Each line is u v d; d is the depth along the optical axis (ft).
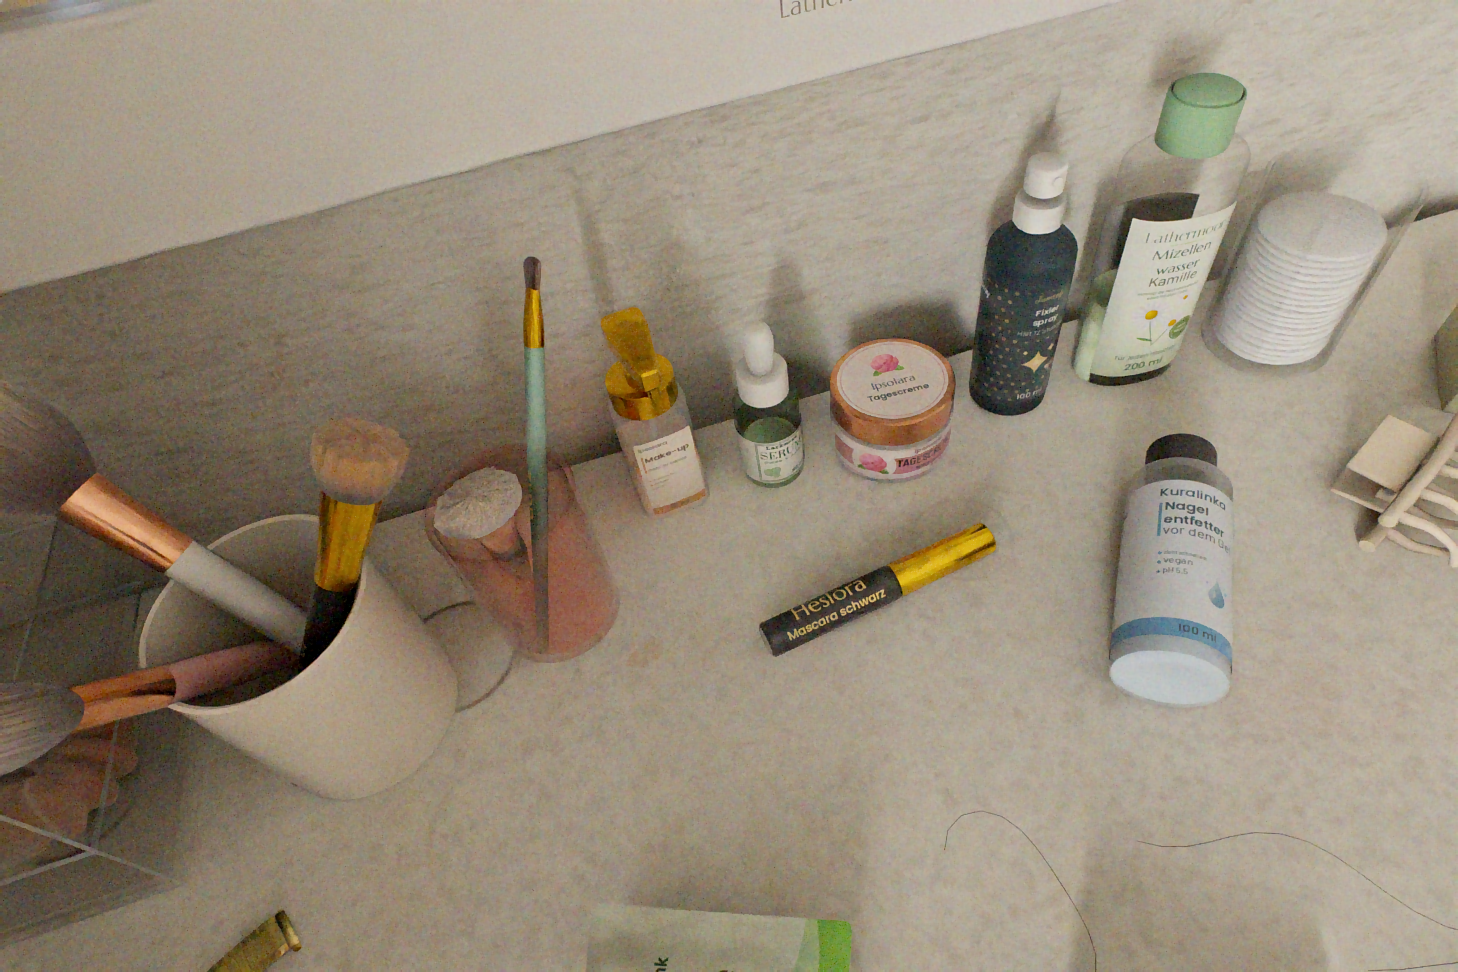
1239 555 1.277
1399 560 1.240
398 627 1.113
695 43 0.979
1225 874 1.016
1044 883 1.035
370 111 0.937
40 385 1.230
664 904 1.074
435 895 1.114
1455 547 1.164
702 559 1.393
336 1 0.850
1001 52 1.250
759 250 1.403
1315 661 1.163
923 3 1.016
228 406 1.345
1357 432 1.389
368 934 1.093
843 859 1.081
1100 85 1.339
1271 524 1.303
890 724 1.183
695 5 0.947
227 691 1.162
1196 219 1.229
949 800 1.110
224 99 0.889
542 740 1.231
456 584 1.422
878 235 1.446
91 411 1.284
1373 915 0.973
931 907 1.034
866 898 1.050
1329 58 1.422
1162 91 1.379
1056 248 1.240
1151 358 1.451
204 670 0.993
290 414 1.390
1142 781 1.094
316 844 1.175
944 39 1.057
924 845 1.080
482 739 1.243
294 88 0.899
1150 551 1.150
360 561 1.024
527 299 1.091
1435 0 1.394
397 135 0.965
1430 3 1.396
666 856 1.110
